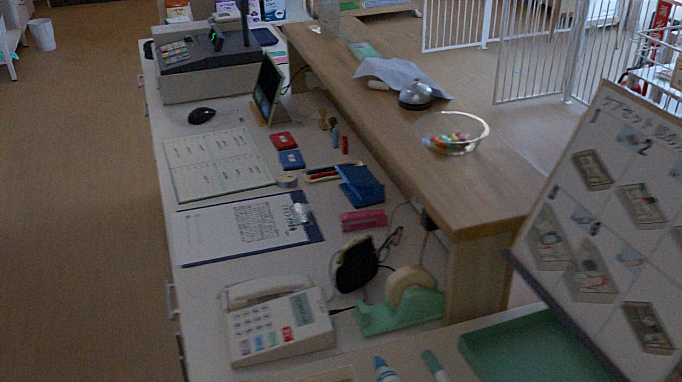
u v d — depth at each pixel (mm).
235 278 1300
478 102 3841
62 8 5872
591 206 885
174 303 2351
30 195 3034
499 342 1073
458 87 4048
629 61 4372
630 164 837
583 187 903
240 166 1688
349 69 1649
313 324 1116
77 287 2442
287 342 1091
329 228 1445
